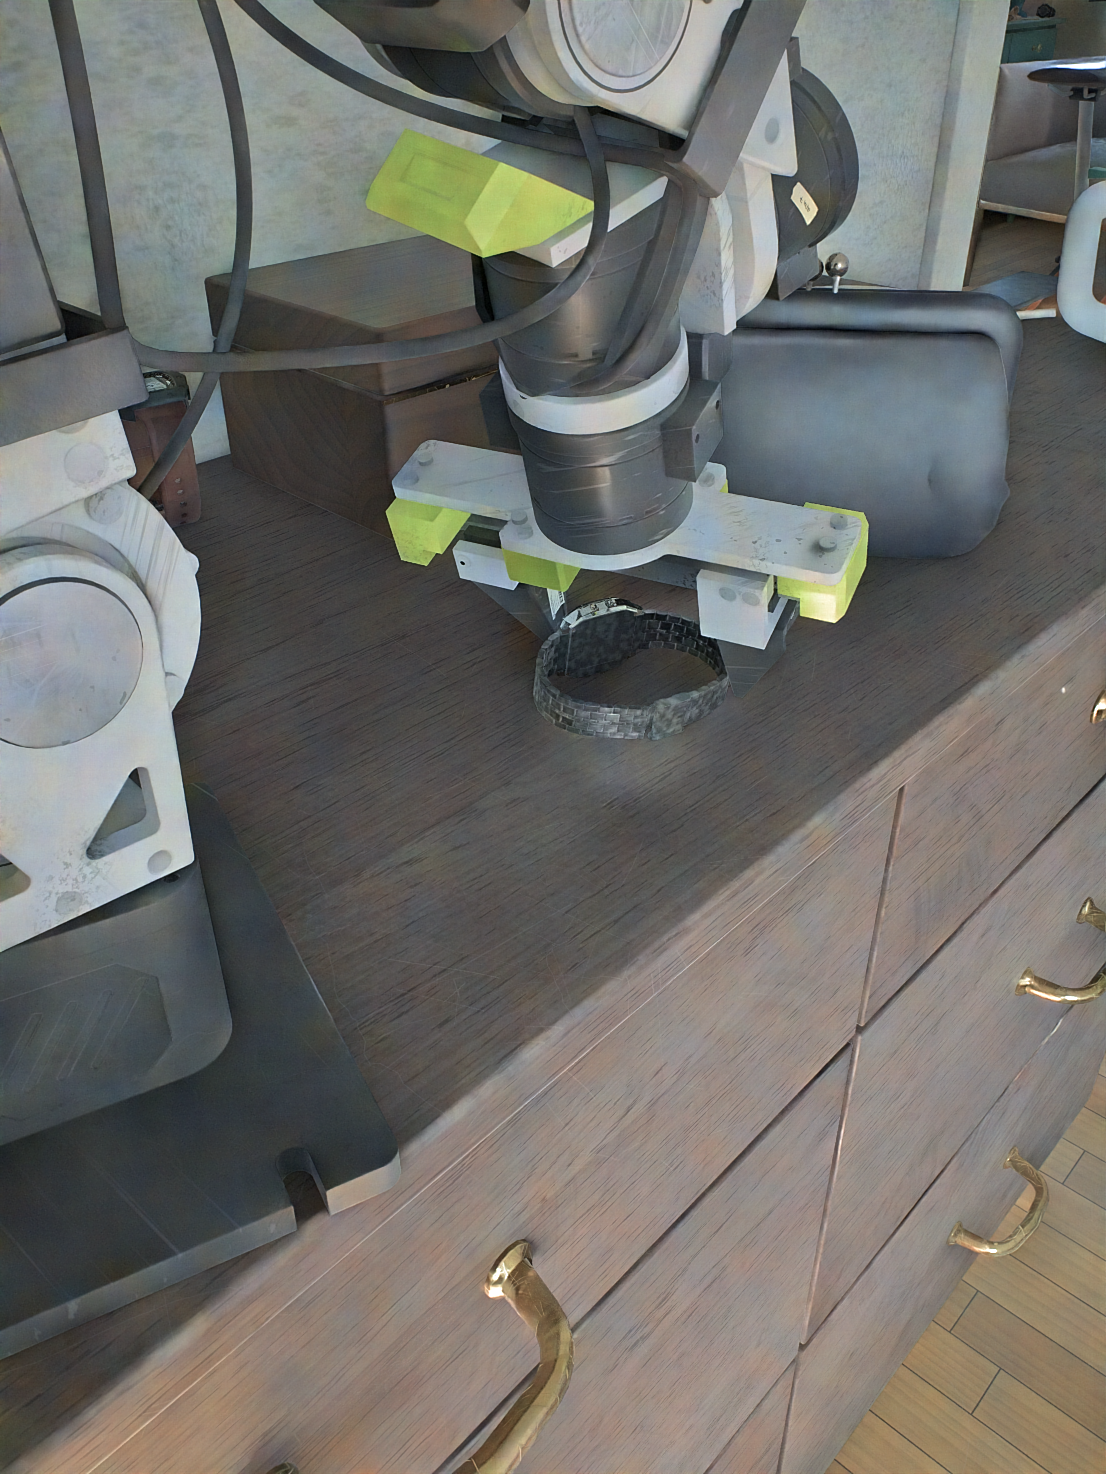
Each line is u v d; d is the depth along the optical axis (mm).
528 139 303
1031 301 2327
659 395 359
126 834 285
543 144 304
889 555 594
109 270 226
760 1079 515
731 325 369
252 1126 302
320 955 367
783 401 561
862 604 557
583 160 329
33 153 602
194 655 286
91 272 645
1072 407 787
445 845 411
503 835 415
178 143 654
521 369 356
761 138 323
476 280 368
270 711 483
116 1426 261
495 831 417
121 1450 289
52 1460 250
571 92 285
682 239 312
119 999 295
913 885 569
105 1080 304
